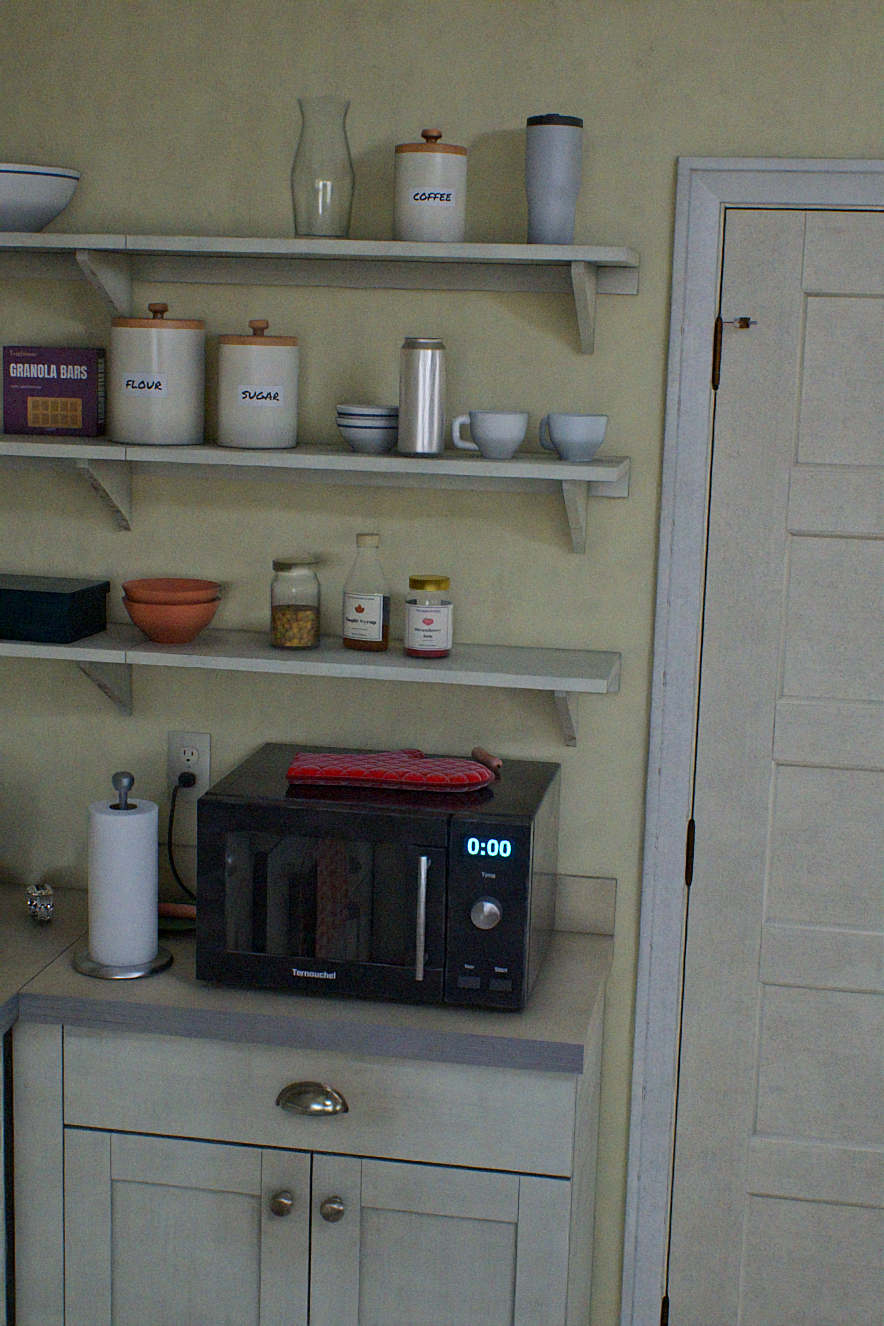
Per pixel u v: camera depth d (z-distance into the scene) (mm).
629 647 2889
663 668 2865
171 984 2678
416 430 2664
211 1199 2666
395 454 2729
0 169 2687
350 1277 2640
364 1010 2600
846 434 2794
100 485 2829
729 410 2805
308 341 2895
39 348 2895
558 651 2877
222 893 2628
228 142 2864
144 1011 2601
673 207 2768
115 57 2872
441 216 2653
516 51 2769
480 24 2771
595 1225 3058
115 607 3021
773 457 2805
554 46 2758
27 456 2983
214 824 2613
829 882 2912
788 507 2814
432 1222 2613
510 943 2568
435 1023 2560
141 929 2712
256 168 2864
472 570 2911
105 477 2842
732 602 2852
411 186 2650
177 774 3046
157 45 2858
